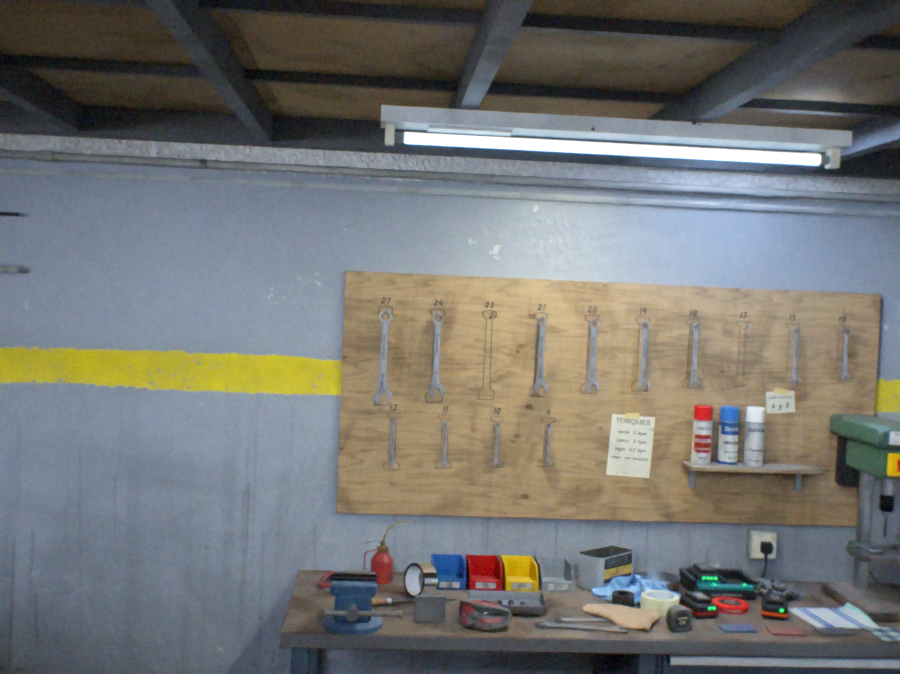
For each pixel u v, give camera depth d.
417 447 3.416
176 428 3.379
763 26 2.046
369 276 3.381
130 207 3.339
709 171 3.470
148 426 3.372
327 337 3.402
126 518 3.379
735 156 2.700
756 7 1.921
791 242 3.500
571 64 2.438
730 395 3.484
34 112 2.926
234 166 3.312
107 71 2.610
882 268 3.526
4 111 3.251
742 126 2.654
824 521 3.525
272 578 3.421
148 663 3.404
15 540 3.357
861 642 2.902
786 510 3.514
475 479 3.434
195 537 3.398
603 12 1.996
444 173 3.362
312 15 2.003
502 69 2.520
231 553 3.408
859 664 2.902
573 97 2.696
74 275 3.336
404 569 3.451
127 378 3.361
